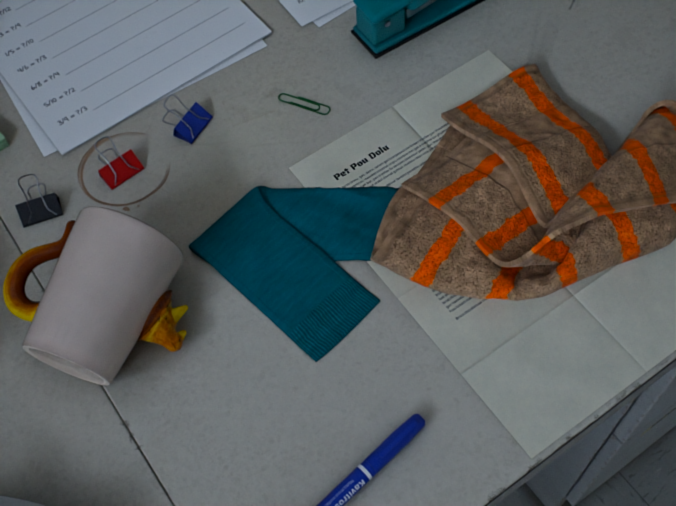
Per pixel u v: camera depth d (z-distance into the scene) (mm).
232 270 645
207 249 653
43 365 618
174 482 571
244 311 632
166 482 572
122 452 583
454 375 599
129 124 724
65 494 571
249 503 562
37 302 610
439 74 734
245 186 687
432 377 599
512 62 737
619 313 615
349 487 552
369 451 575
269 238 657
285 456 576
